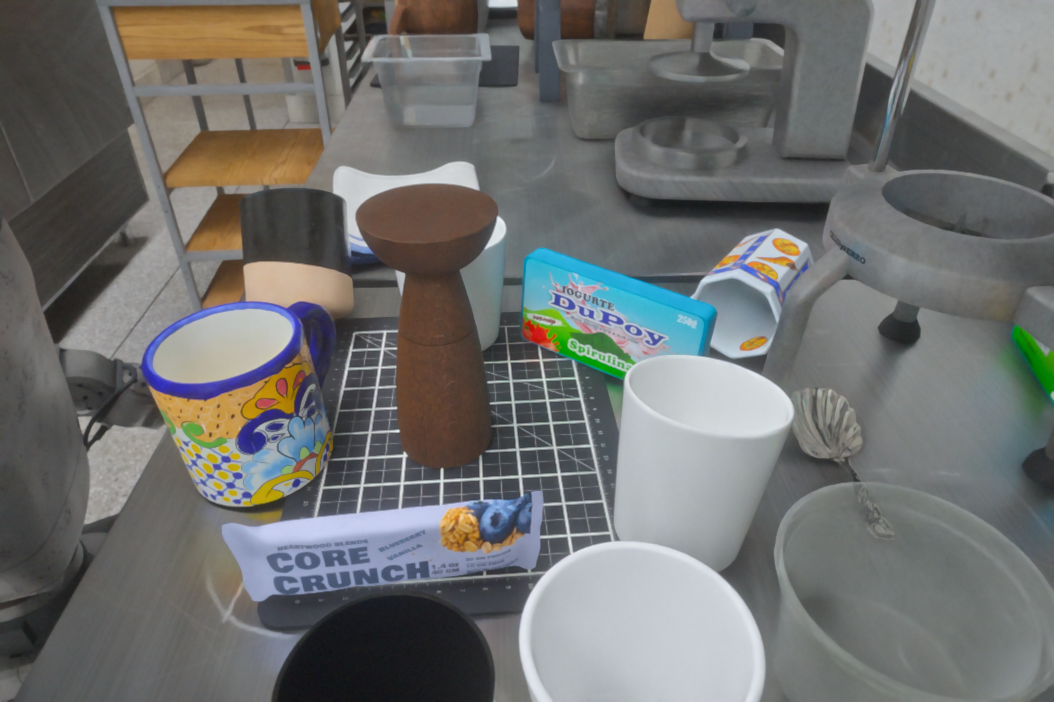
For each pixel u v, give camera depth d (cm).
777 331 47.7
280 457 43.6
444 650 28.3
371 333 60.4
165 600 39.5
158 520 44.1
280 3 176.8
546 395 53.7
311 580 37.5
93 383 67.6
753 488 36.8
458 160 94.2
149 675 36.0
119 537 43.0
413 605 27.2
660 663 32.3
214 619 38.5
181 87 185.8
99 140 230.9
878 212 43.9
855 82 78.2
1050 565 41.7
